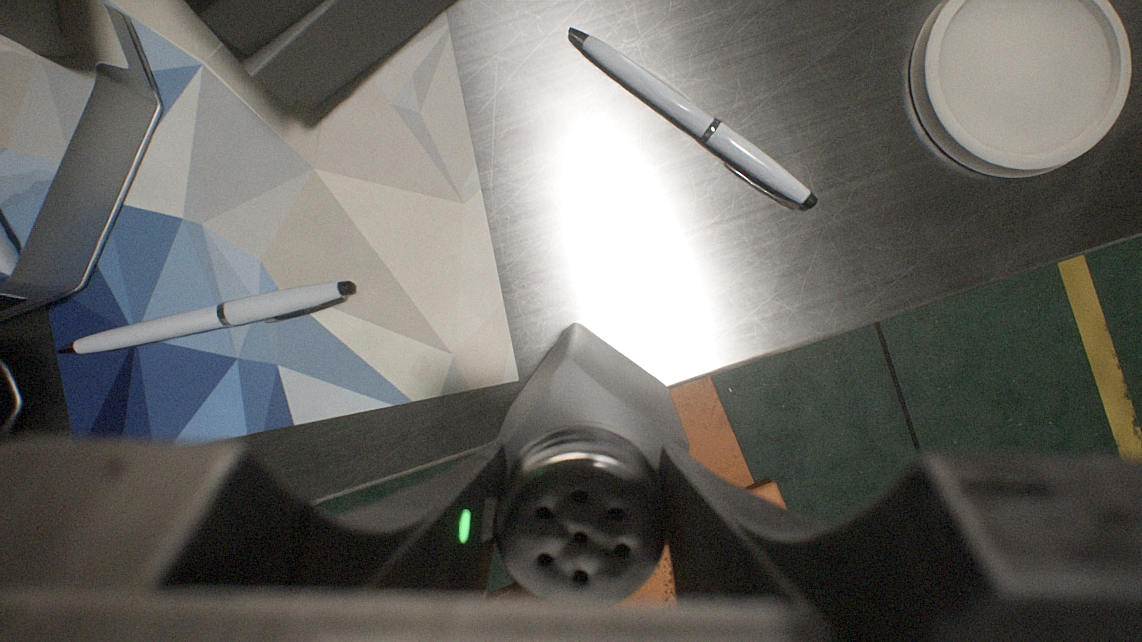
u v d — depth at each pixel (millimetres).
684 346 275
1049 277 1073
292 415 275
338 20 224
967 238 275
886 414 1074
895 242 275
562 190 275
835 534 57
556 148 275
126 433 275
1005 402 1073
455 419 275
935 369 1073
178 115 275
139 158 273
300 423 275
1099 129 263
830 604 58
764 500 100
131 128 264
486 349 275
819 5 275
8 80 204
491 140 275
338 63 256
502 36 275
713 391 1062
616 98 275
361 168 275
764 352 275
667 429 167
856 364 1074
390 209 275
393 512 89
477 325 275
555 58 275
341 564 60
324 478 275
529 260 275
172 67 275
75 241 261
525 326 275
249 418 275
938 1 275
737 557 86
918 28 275
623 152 275
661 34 275
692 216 275
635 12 275
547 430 149
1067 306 1073
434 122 275
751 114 275
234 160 275
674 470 132
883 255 275
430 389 275
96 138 250
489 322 275
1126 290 1072
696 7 275
